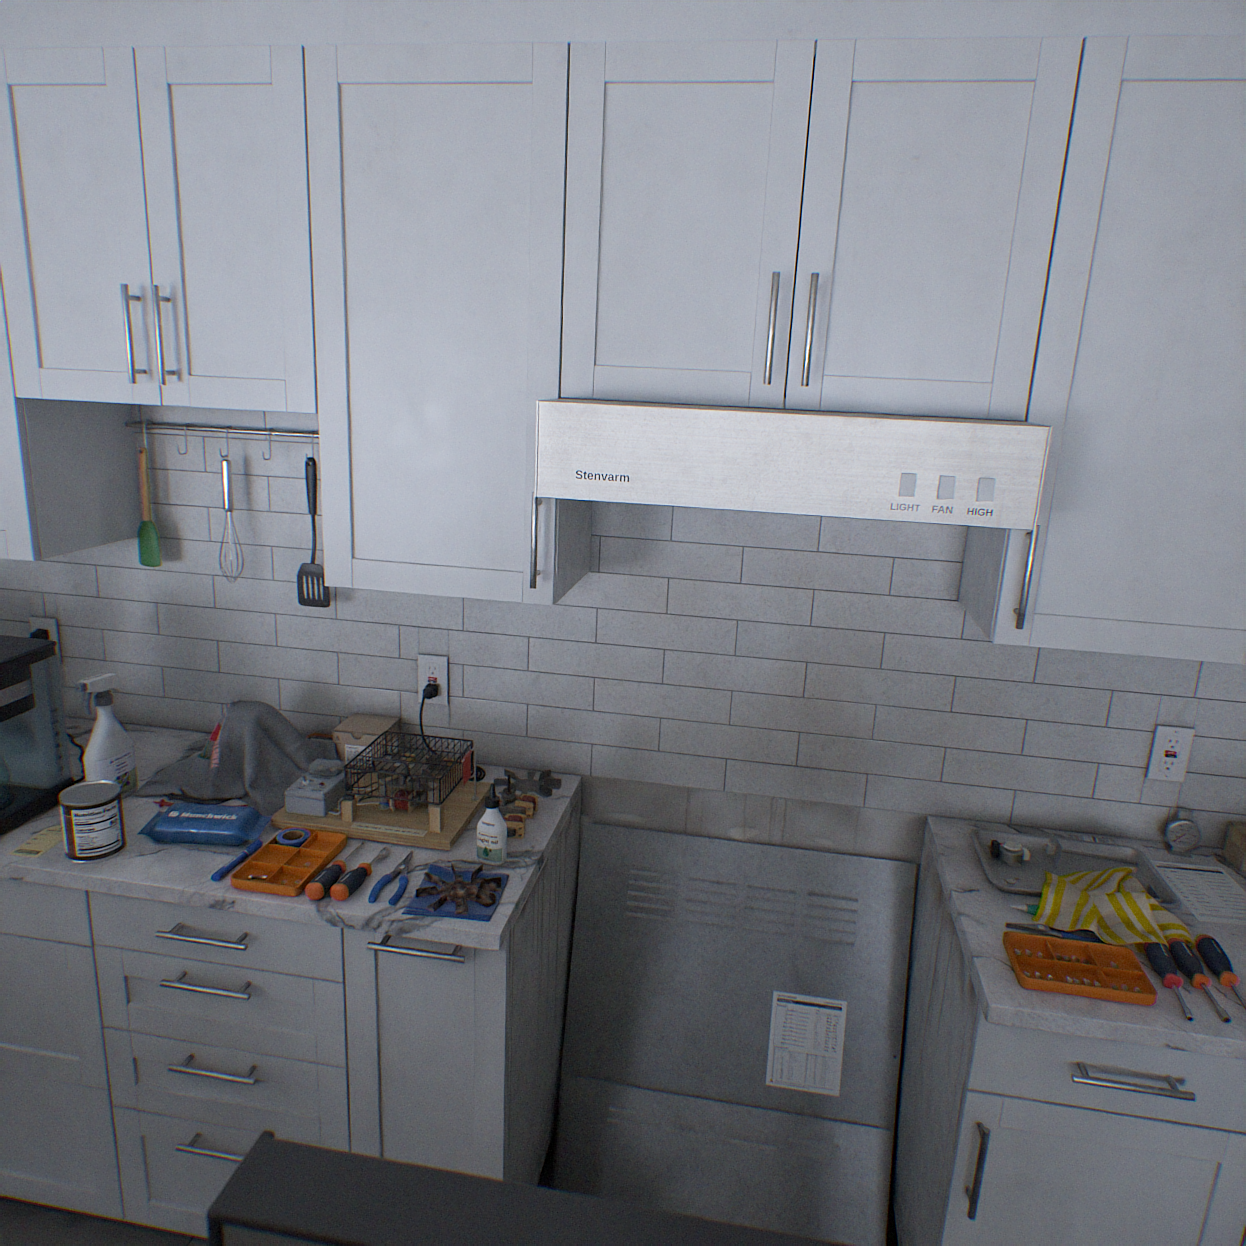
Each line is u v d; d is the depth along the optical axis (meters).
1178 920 1.591
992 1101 1.496
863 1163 2.017
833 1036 2.055
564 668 2.082
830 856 2.071
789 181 1.463
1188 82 1.349
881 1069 2.037
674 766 2.094
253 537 2.134
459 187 1.560
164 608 2.220
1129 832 1.953
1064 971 1.491
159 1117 1.818
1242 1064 1.408
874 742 2.001
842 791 2.040
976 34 1.389
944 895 1.783
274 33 1.562
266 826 1.845
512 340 1.607
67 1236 1.975
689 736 2.070
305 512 2.097
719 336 1.547
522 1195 0.726
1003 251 1.443
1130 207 1.400
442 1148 1.726
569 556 1.803
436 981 1.637
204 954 1.699
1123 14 1.352
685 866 2.119
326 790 1.845
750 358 1.547
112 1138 1.853
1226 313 1.412
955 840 1.915
